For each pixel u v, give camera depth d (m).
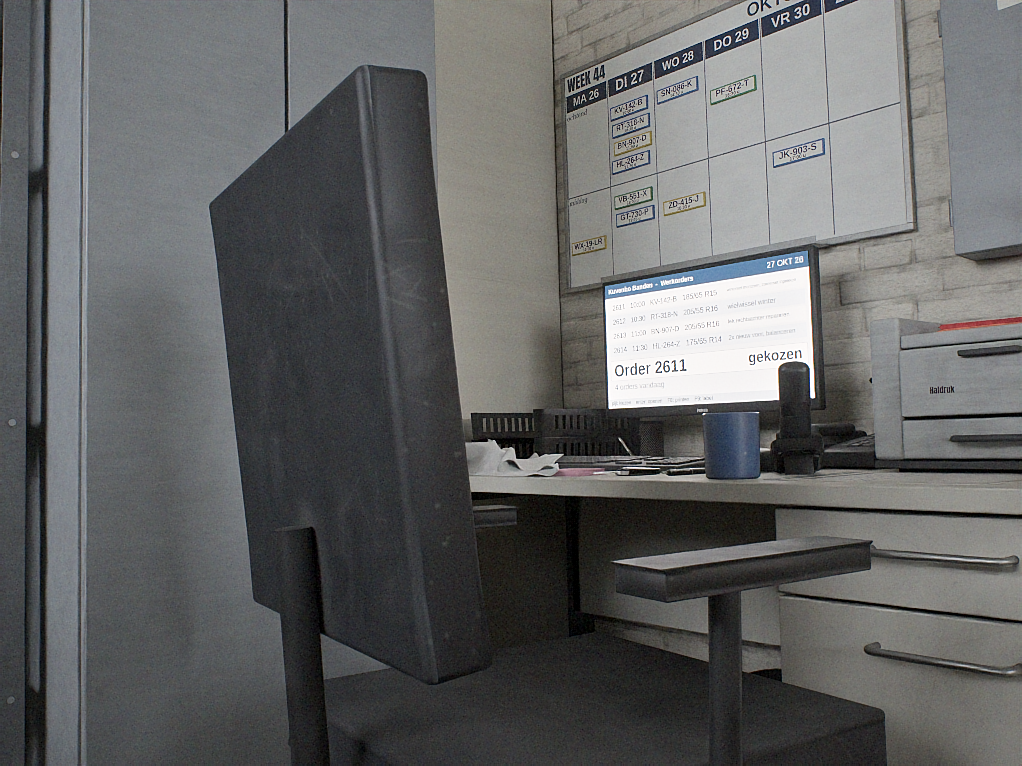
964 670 0.972
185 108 1.287
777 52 2.013
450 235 2.269
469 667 0.666
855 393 1.879
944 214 1.751
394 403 0.656
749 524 1.959
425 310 0.666
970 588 1.003
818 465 1.390
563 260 2.518
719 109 2.125
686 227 2.188
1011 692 0.969
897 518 1.066
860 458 1.476
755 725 0.859
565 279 2.512
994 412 1.232
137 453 1.212
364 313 0.684
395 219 0.659
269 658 1.322
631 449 2.197
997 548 0.983
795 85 1.978
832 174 1.909
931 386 1.298
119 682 1.177
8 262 1.254
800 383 1.374
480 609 0.678
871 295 1.856
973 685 0.998
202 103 1.305
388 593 0.701
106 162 1.207
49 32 1.324
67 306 1.226
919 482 1.074
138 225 1.231
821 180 1.928
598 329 2.414
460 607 0.668
